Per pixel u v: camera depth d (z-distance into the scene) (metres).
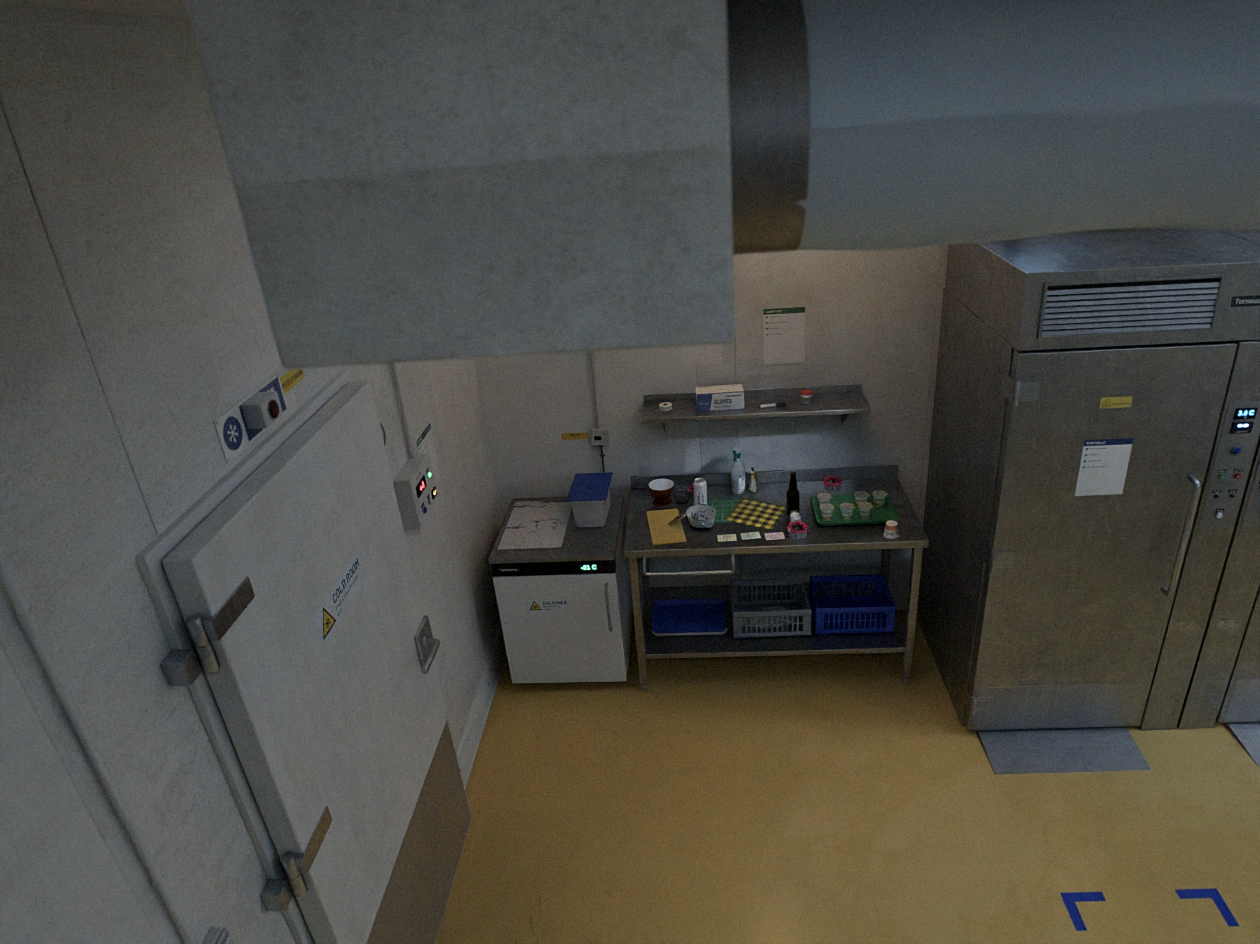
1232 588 3.428
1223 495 3.237
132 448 1.725
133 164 1.756
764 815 3.560
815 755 3.846
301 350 0.991
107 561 1.635
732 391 4.131
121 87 1.722
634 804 3.673
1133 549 3.374
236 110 0.873
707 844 3.450
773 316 4.106
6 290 1.410
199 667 1.830
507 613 4.163
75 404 1.566
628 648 4.468
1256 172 0.967
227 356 2.097
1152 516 3.302
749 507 4.203
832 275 4.001
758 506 4.204
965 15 0.952
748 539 3.935
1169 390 3.065
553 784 3.814
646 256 0.916
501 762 3.964
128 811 1.620
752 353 4.201
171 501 1.847
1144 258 2.989
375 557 2.729
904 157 0.977
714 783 3.745
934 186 1.000
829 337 4.138
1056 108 0.939
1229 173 0.971
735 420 4.370
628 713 4.203
